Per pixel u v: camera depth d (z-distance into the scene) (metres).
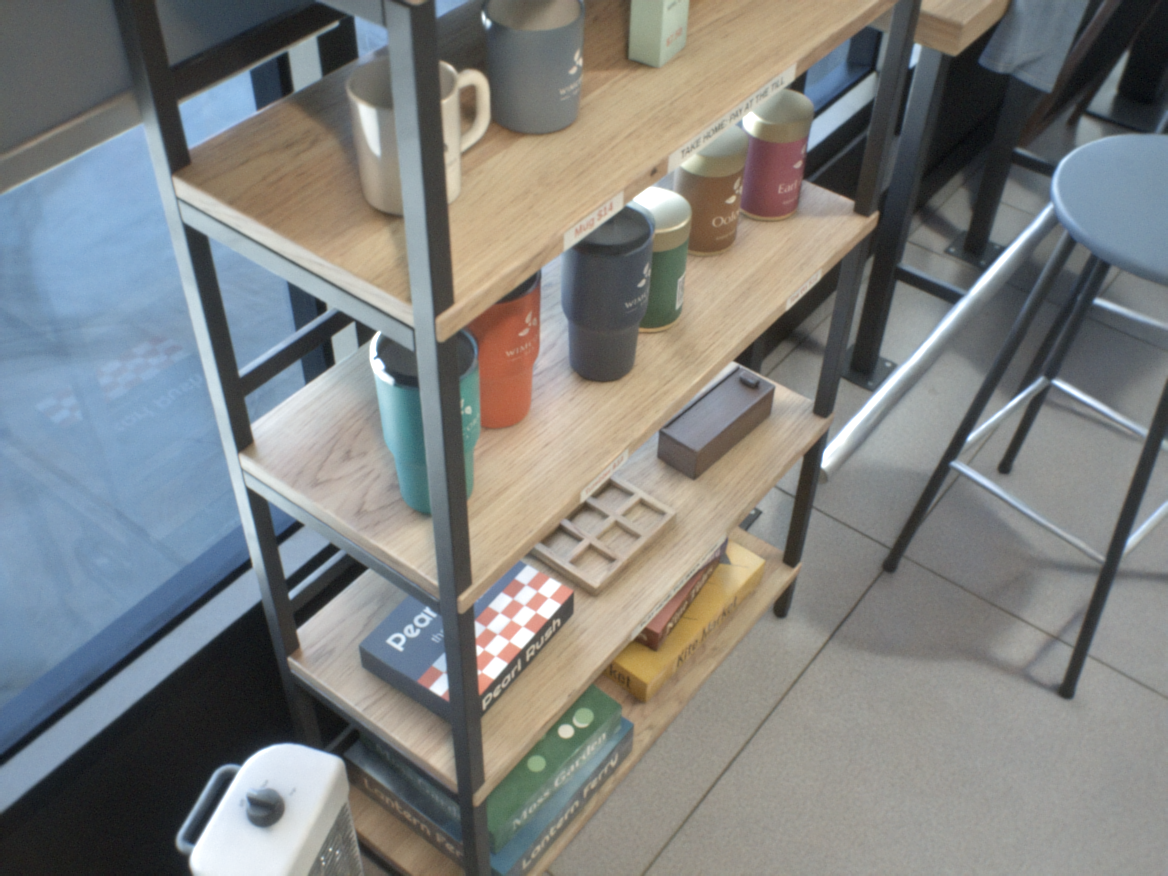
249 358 2.492
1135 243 1.569
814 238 1.491
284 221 0.966
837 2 1.240
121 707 1.406
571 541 1.579
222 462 2.293
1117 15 2.603
